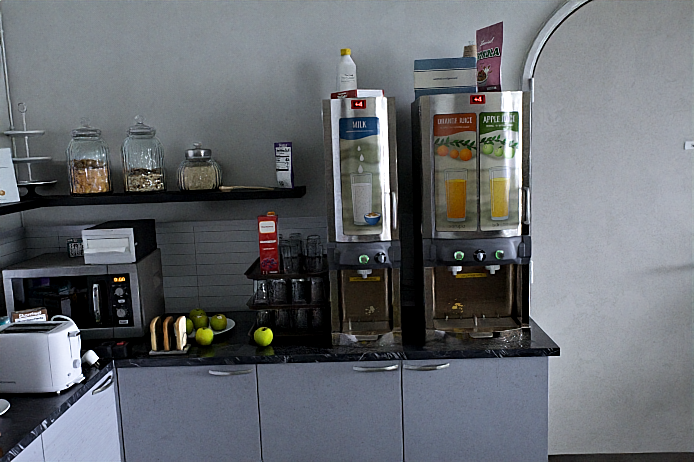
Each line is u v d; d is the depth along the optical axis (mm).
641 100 2593
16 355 1876
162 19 2615
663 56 2565
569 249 2692
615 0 2539
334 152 2175
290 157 2546
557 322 2740
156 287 2629
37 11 2625
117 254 2356
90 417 2028
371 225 2183
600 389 2778
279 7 2594
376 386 2194
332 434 2225
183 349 2228
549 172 2647
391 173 2186
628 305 2720
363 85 2629
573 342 2751
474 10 2572
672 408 2781
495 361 2168
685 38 2552
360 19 2591
